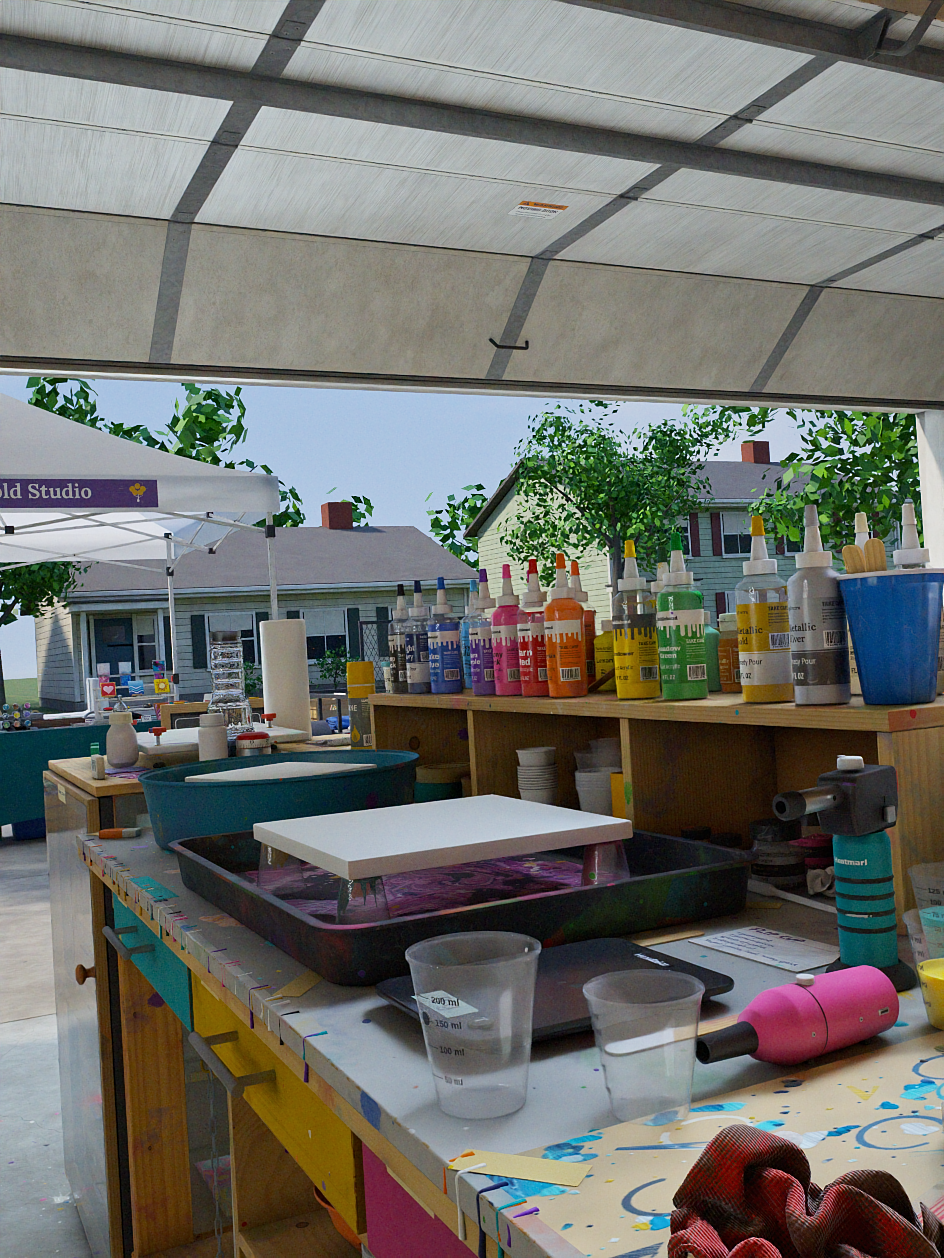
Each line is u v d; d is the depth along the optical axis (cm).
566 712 147.3
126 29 246.6
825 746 136.6
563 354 441.7
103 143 297.5
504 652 168.9
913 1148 59.3
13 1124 294.5
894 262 435.0
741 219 380.8
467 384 441.5
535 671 161.2
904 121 316.1
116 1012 196.0
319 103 277.0
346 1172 87.7
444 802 141.0
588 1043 77.6
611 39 263.7
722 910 109.1
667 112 301.4
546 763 168.2
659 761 137.1
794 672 112.4
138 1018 186.5
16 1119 297.7
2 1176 264.4
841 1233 48.3
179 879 145.0
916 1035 75.4
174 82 262.3
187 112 284.3
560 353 440.9
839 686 110.3
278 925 105.3
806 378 497.2
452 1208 60.8
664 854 124.2
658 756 137.1
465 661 204.6
